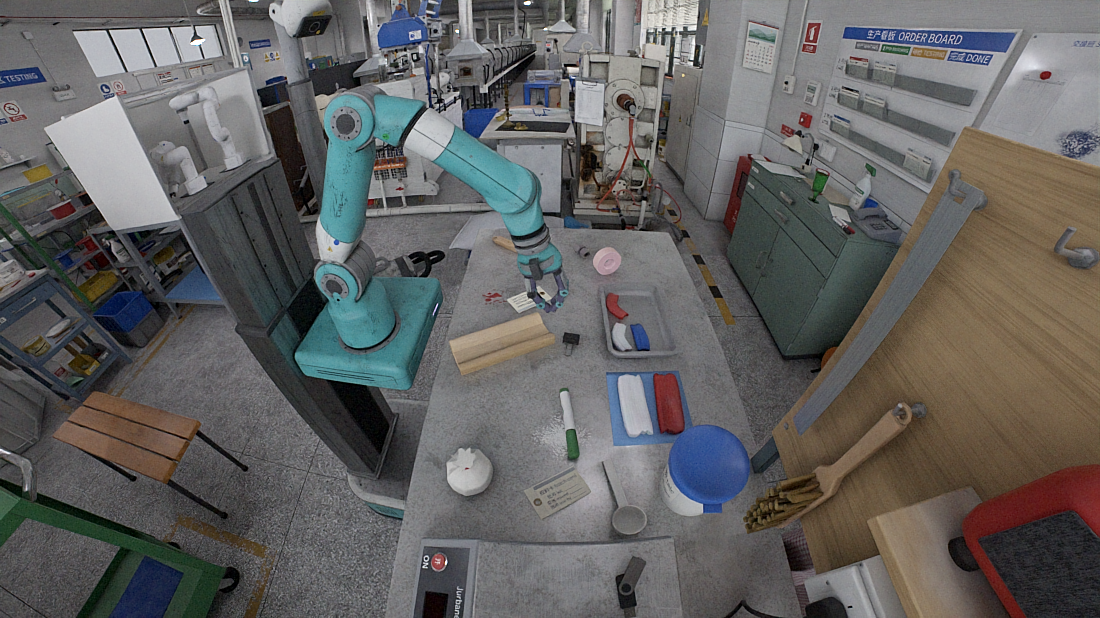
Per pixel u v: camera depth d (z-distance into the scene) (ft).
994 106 2.125
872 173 4.058
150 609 1.882
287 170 9.073
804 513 1.081
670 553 1.113
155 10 10.649
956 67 2.437
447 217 9.429
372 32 13.629
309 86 1.743
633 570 1.052
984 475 0.460
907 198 3.609
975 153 0.497
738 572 1.247
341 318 2.037
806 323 4.831
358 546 3.364
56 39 7.003
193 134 6.181
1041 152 0.360
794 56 5.611
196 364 5.324
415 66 18.716
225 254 1.547
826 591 0.750
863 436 0.815
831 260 4.086
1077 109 1.426
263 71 20.250
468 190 10.781
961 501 0.463
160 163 4.143
